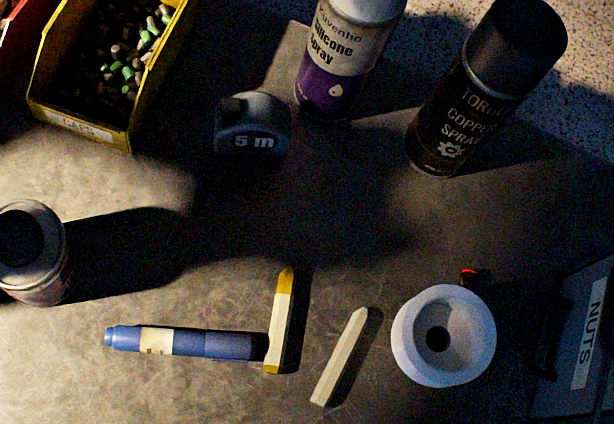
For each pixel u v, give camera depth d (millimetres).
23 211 440
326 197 584
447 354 518
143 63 592
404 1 452
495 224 604
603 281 501
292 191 581
